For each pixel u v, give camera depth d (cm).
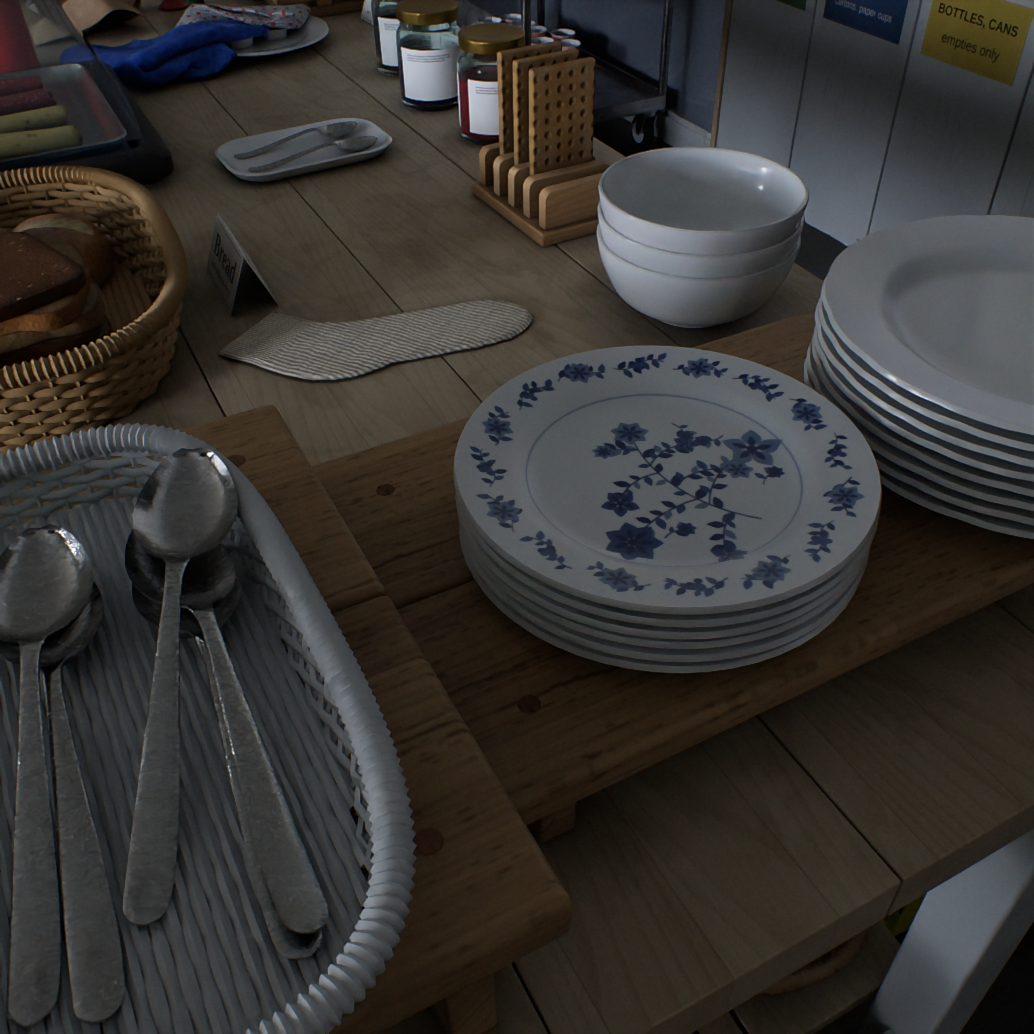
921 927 81.8
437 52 107.3
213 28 121.5
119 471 43.5
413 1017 38.0
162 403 69.1
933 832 43.6
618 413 49.5
